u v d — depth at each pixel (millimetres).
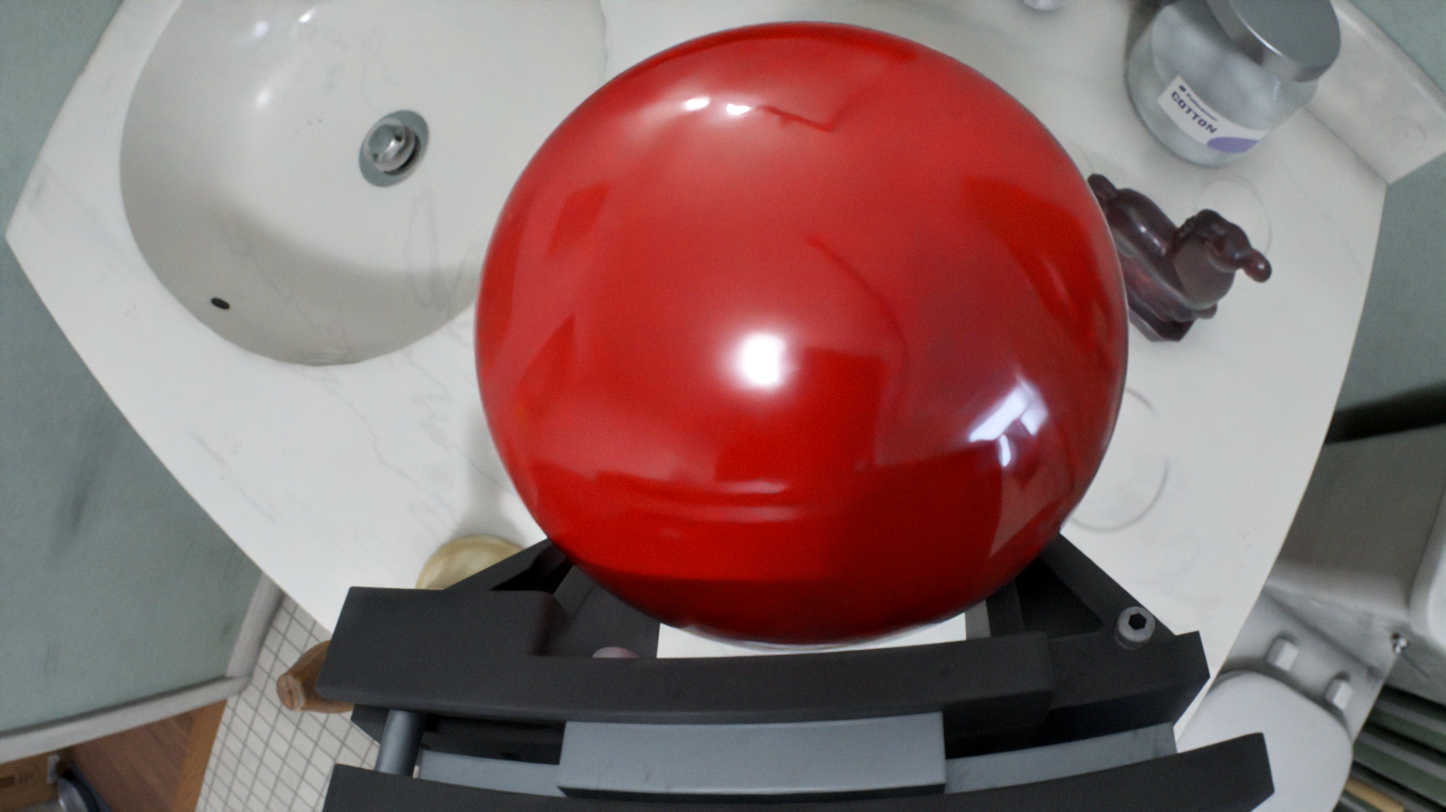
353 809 70
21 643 627
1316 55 220
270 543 376
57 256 431
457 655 84
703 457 82
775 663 78
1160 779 58
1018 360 78
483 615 88
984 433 80
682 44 78
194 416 392
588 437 85
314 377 382
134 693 915
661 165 76
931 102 73
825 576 88
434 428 369
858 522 84
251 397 386
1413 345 443
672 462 83
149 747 1285
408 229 528
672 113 75
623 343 80
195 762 1260
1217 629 312
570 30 485
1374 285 433
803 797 70
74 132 445
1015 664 72
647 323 79
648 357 80
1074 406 81
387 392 375
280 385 384
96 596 773
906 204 73
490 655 84
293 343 452
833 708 73
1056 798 60
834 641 97
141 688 932
